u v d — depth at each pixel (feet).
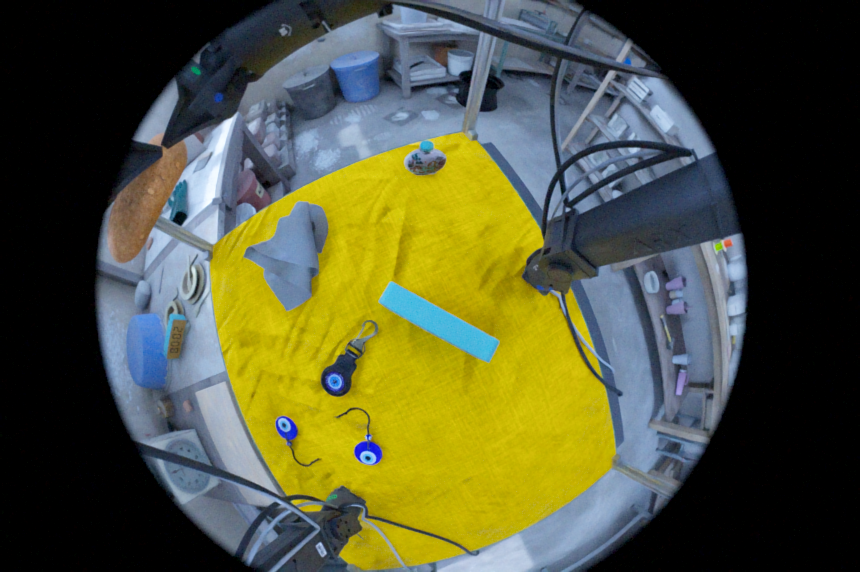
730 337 1.177
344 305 1.085
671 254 3.485
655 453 3.087
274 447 0.907
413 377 1.018
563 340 1.052
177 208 1.562
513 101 5.549
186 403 1.229
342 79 4.421
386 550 0.751
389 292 0.891
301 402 0.978
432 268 1.125
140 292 1.299
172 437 0.855
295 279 1.058
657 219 0.326
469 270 1.125
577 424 0.947
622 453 3.278
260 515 0.298
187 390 1.324
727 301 1.326
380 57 4.854
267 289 1.097
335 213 1.189
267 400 0.969
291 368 1.013
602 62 0.182
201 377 1.366
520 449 0.931
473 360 1.036
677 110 1.354
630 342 3.936
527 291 1.105
